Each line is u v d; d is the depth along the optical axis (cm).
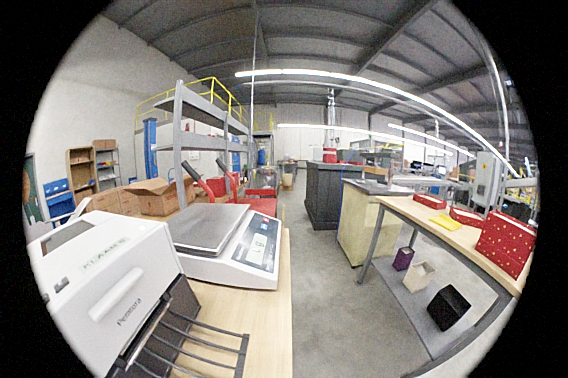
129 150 337.3
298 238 207.9
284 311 23.3
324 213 225.1
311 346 64.4
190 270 27.3
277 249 37.0
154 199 97.7
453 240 31.9
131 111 303.0
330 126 509.0
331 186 213.4
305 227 241.5
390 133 1290.1
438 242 41.8
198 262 26.3
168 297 14.4
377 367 38.1
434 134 1220.7
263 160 951.4
